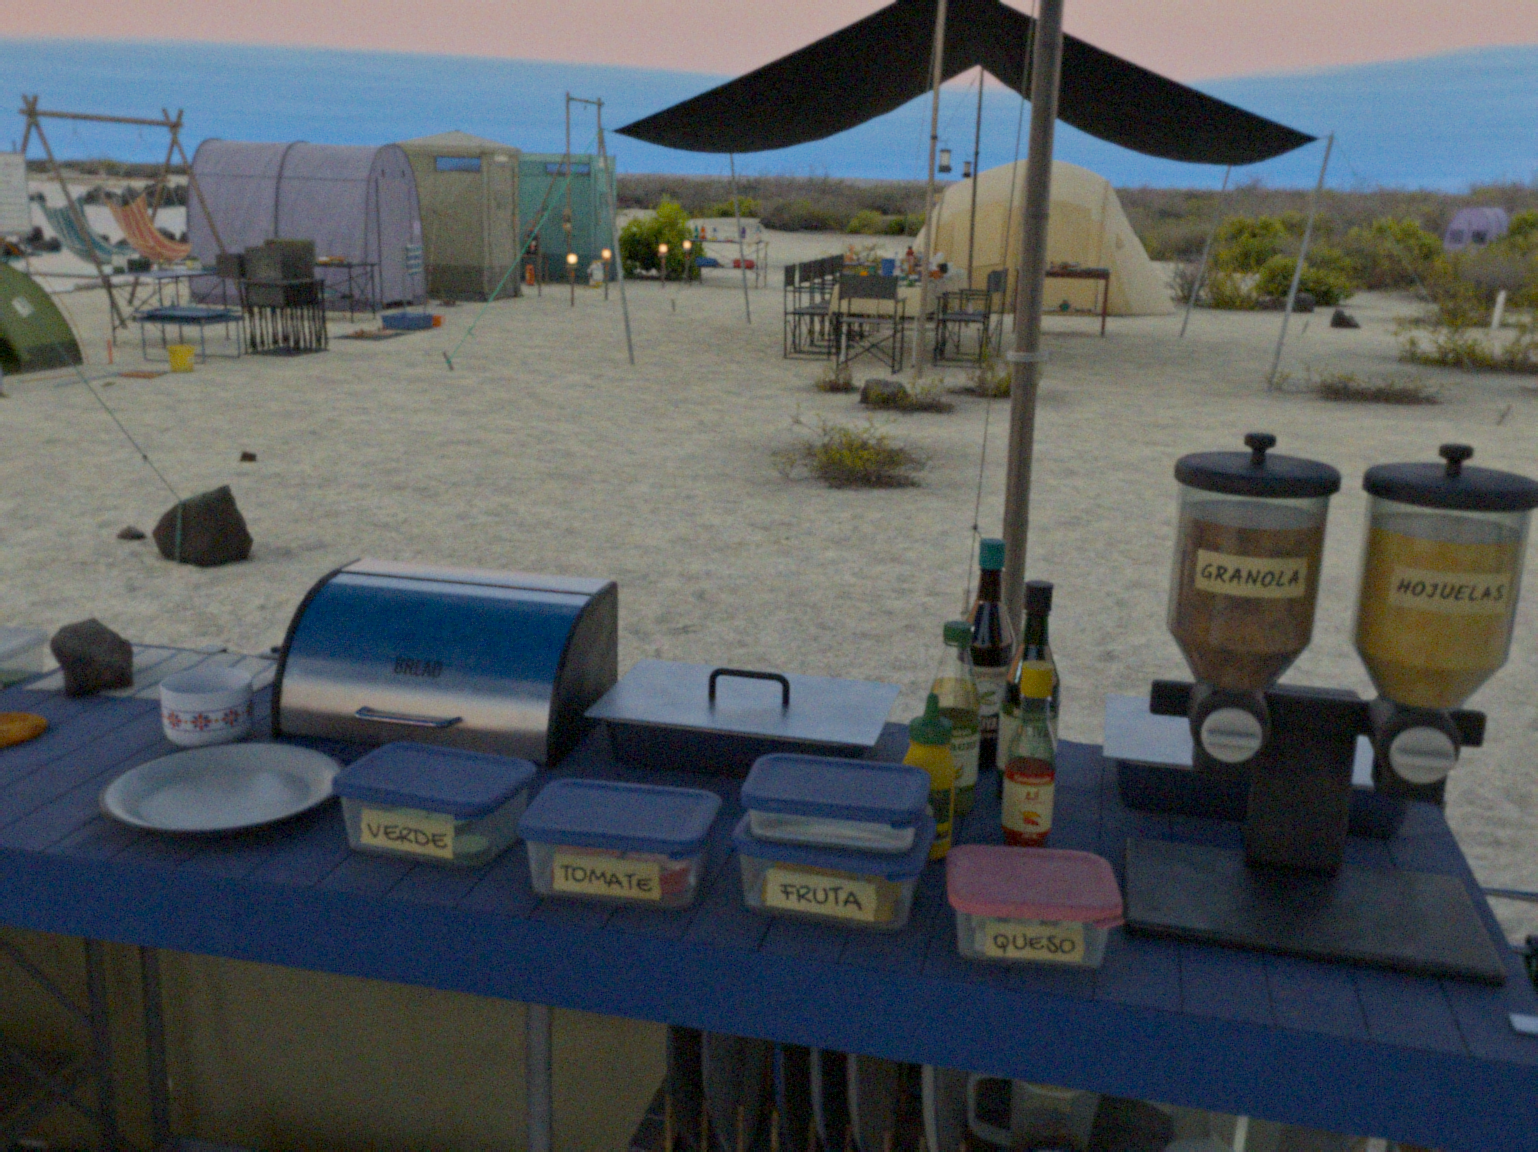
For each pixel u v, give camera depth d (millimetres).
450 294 19540
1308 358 15368
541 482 8088
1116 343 16449
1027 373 3266
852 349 15128
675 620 5607
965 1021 1296
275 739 1794
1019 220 19904
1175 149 13870
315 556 6396
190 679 1806
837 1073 1707
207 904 1453
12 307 11644
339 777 1494
